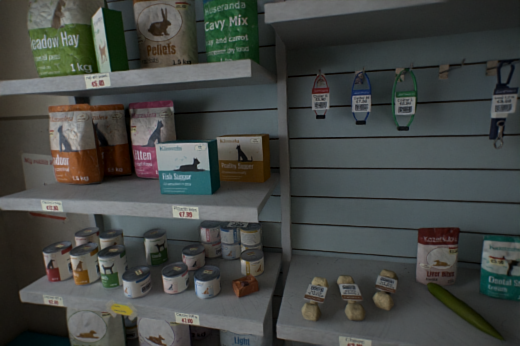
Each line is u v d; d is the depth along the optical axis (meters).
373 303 0.722
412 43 0.778
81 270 0.846
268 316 0.933
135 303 0.764
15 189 1.272
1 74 1.162
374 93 0.826
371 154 0.862
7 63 1.144
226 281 0.844
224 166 0.855
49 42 0.778
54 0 0.765
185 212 0.661
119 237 0.966
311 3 0.510
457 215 0.838
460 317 0.666
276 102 0.899
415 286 0.781
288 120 0.893
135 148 0.914
